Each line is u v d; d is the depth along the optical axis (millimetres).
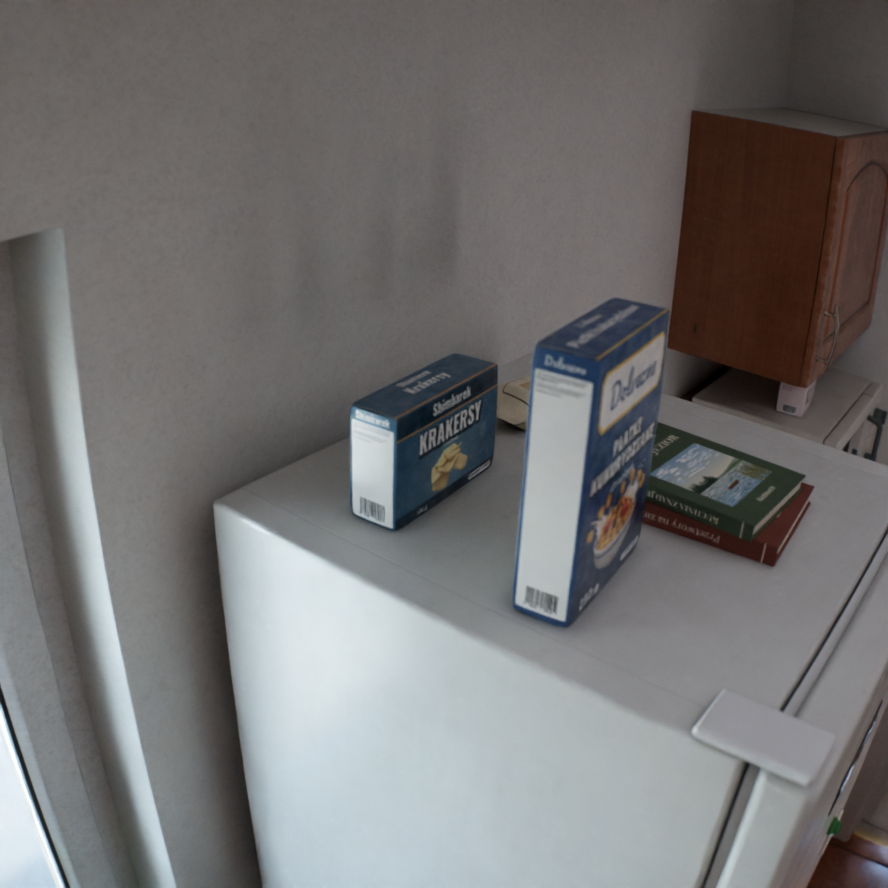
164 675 1034
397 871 972
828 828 1040
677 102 1652
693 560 876
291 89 927
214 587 1063
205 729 1118
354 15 960
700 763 654
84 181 770
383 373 1199
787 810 615
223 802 1188
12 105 686
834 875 2582
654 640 762
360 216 1075
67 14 695
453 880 910
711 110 1765
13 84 680
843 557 882
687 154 1750
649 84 1544
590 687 707
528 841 810
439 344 1278
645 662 735
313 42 928
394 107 1060
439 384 933
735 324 1811
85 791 1111
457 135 1170
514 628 775
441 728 832
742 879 662
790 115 1900
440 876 922
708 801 660
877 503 986
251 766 1099
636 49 1473
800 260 1677
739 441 1122
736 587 834
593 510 743
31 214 737
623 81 1469
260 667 998
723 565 868
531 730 757
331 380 1123
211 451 999
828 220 1615
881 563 892
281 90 917
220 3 817
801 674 727
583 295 1567
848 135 1623
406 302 1193
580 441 701
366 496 910
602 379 685
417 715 848
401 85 1057
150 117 802
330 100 976
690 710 682
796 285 1699
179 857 1144
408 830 927
